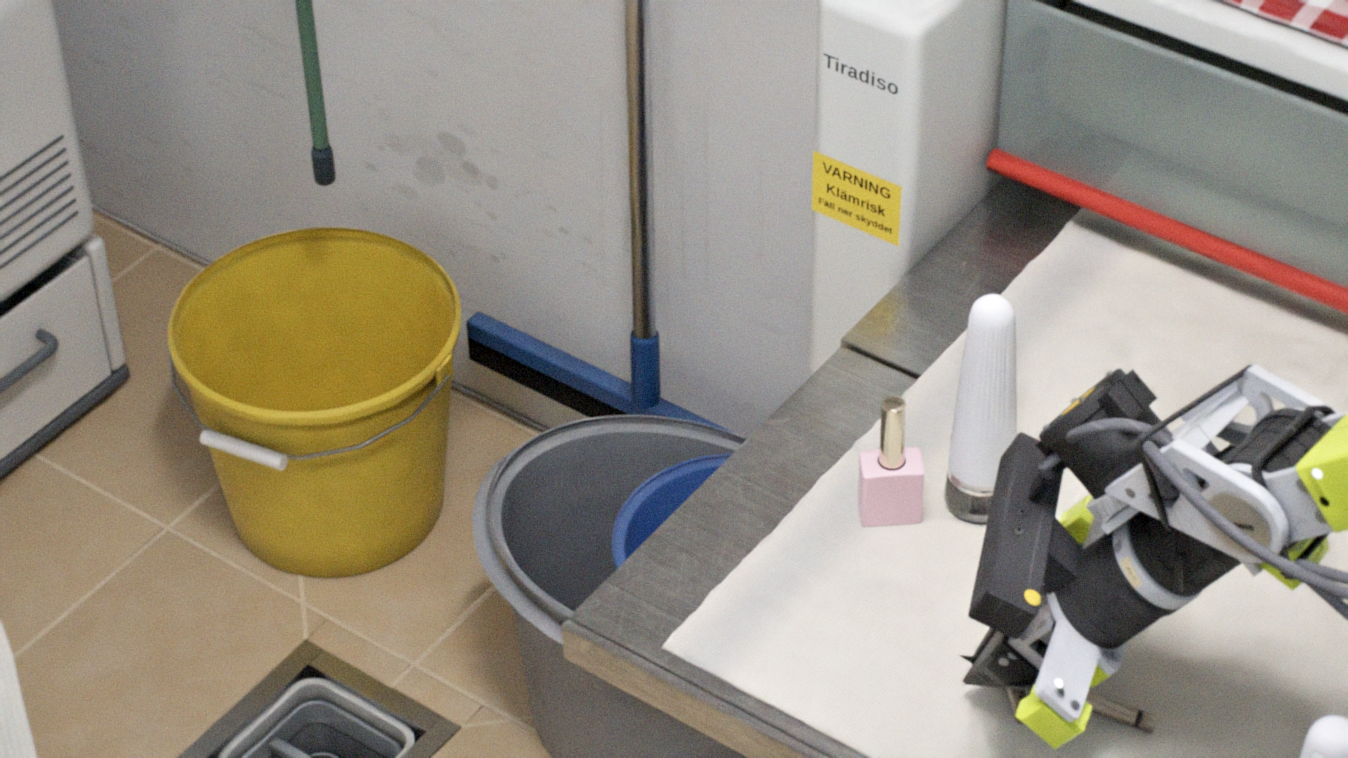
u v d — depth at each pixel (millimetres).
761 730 1574
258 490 2751
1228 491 1379
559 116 2693
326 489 2728
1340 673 1595
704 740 2478
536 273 2853
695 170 2618
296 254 2862
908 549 1676
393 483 2759
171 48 3022
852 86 1803
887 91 1786
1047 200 1930
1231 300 1843
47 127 2778
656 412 2769
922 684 1594
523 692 2714
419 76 2790
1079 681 1484
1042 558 1479
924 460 1733
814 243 1910
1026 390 1780
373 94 2851
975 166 1902
